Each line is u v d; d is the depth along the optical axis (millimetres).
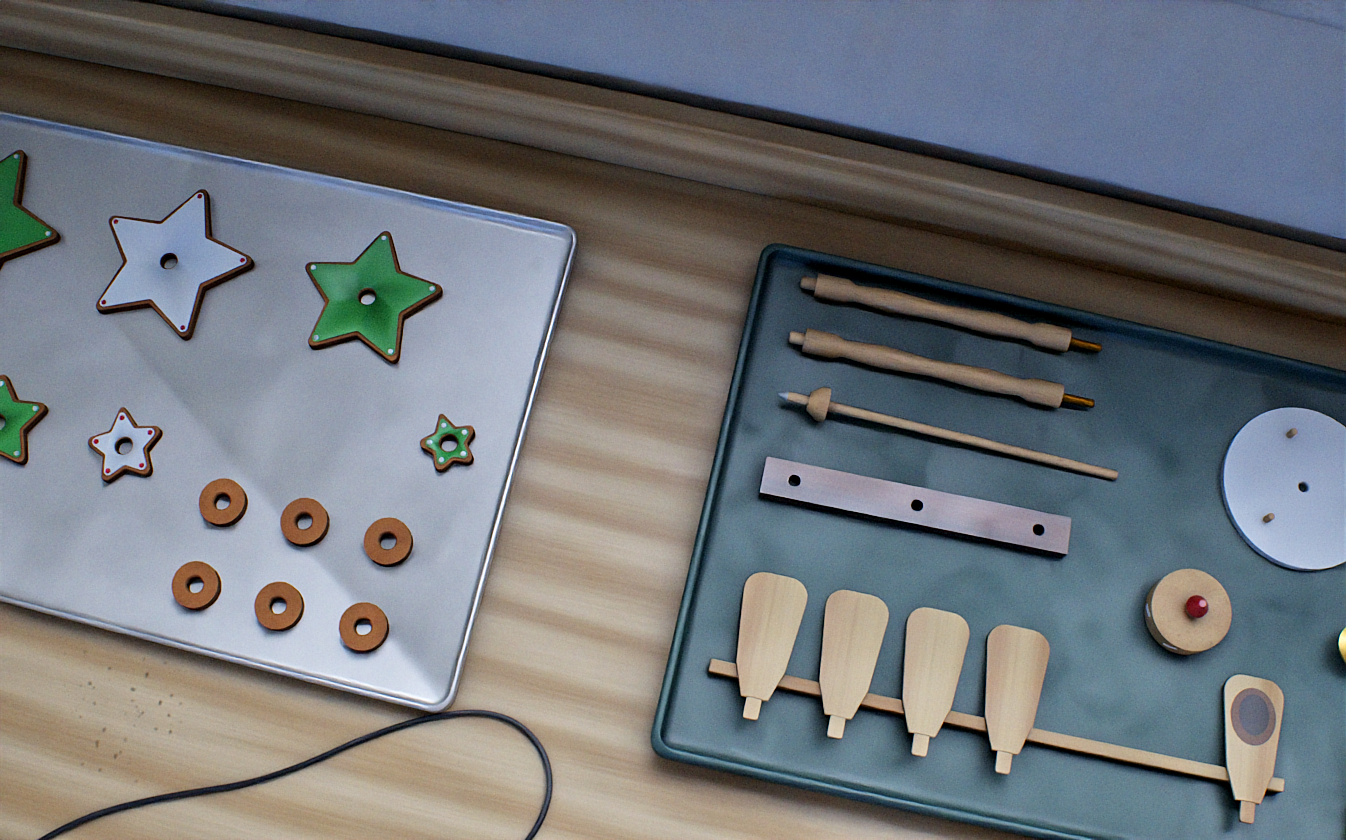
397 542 872
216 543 876
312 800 831
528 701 855
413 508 888
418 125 981
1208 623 857
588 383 922
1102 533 893
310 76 946
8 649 853
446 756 842
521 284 939
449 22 900
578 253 952
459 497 891
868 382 922
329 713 848
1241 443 909
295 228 948
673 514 896
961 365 914
